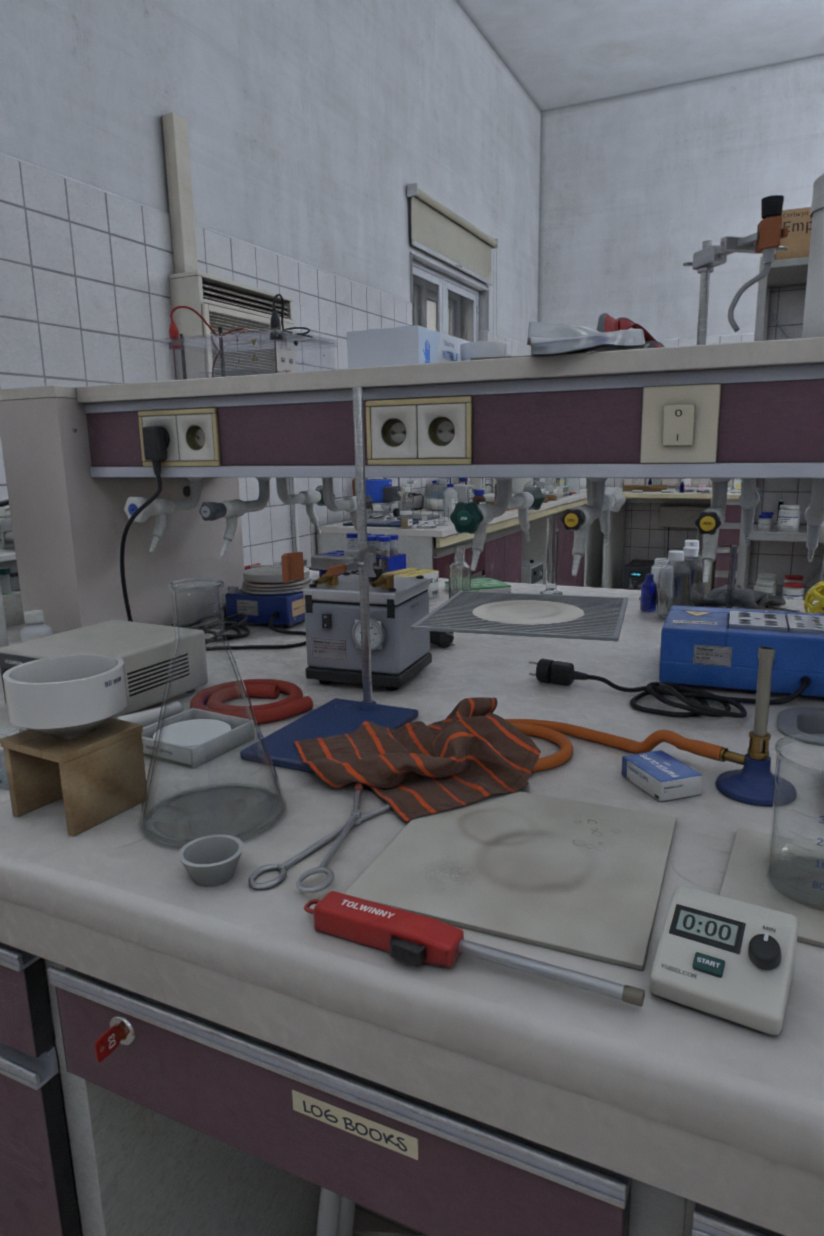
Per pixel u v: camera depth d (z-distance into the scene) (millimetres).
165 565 1495
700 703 1053
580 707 1045
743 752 885
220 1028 650
